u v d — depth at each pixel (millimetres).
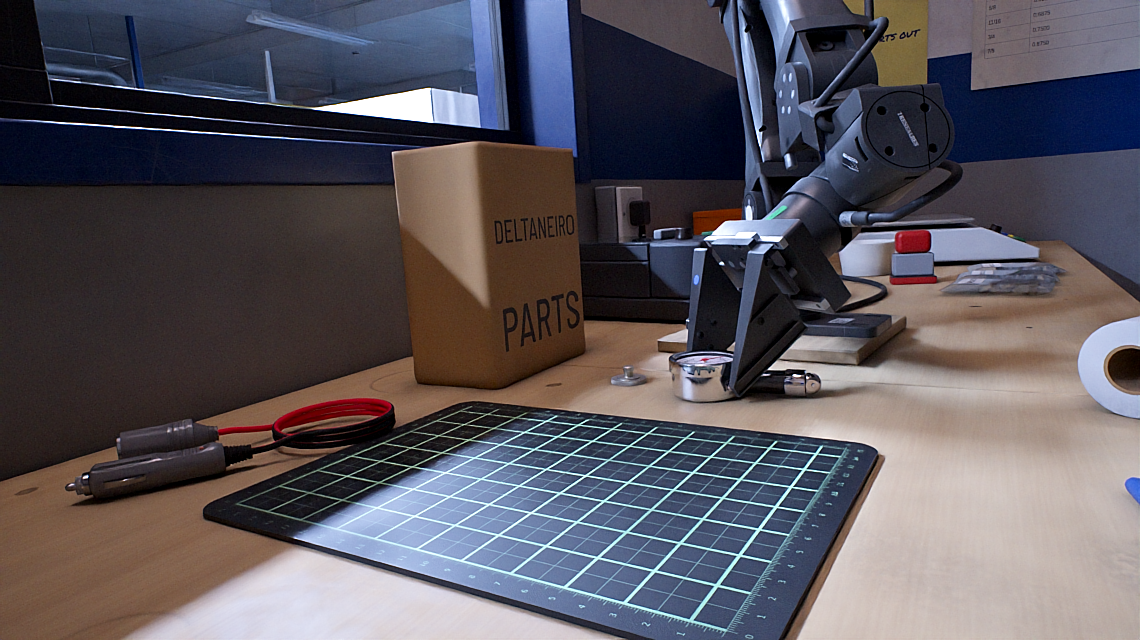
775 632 238
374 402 526
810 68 543
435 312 615
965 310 826
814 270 499
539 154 646
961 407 472
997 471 365
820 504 332
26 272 469
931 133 466
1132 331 425
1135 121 1549
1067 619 241
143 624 275
